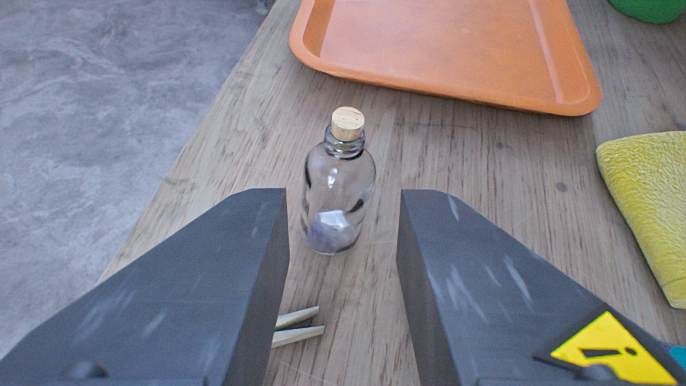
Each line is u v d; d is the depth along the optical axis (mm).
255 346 78
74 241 1039
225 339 64
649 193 288
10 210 1071
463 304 72
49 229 1051
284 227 115
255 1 1835
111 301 72
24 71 1392
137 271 81
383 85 358
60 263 1000
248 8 1793
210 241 91
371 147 318
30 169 1155
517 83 388
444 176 309
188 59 1532
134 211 1112
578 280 266
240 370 67
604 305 73
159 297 73
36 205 1089
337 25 413
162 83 1436
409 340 230
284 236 115
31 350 62
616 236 292
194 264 83
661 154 306
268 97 340
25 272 977
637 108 390
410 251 100
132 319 68
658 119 384
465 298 74
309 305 235
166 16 1685
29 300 939
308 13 380
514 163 326
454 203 110
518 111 367
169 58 1523
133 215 1104
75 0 1678
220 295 74
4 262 986
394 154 317
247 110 328
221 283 77
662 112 391
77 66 1438
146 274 80
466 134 340
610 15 503
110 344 63
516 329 67
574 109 337
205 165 289
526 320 69
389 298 244
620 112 384
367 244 265
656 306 261
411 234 99
